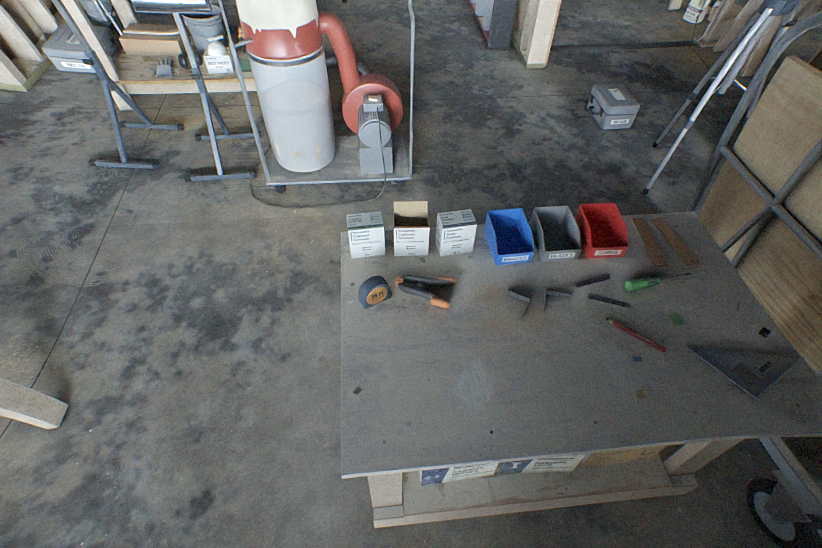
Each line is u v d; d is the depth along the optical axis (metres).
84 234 2.465
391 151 2.596
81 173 2.775
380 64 3.719
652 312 1.236
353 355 1.130
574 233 1.352
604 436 1.020
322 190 2.743
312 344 2.077
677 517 1.667
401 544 1.590
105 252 2.390
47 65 3.483
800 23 1.505
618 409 1.061
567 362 1.134
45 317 2.133
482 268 1.319
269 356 2.034
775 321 1.735
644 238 1.405
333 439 1.811
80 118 3.126
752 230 1.739
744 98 1.702
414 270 1.308
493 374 1.107
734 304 1.260
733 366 1.128
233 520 1.623
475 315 1.215
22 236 2.442
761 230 1.721
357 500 1.674
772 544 1.640
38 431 1.810
